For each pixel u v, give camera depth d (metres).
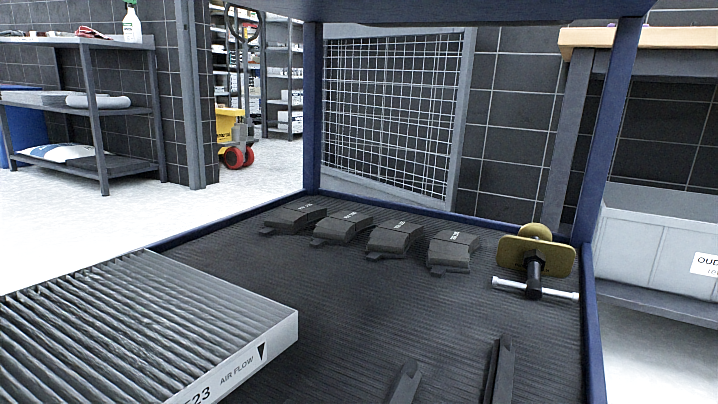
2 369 0.275
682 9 1.388
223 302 0.369
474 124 1.796
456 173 1.480
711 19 1.361
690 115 1.448
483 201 1.861
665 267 1.117
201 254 0.527
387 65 1.910
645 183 1.560
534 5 0.479
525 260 0.500
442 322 0.404
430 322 0.403
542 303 0.449
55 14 2.947
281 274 0.485
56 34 2.694
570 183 1.679
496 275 0.510
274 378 0.318
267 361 0.333
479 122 1.784
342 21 0.698
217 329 0.329
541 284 0.457
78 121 3.142
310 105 0.760
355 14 0.614
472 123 1.798
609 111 0.548
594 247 1.180
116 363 0.291
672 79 1.385
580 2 0.449
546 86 1.632
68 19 2.894
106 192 2.454
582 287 0.490
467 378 0.329
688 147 1.473
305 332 0.377
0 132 2.890
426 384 0.320
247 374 0.314
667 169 1.517
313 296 0.440
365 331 0.383
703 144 1.451
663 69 0.943
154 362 0.294
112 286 0.388
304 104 0.765
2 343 0.312
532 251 0.503
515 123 1.718
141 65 2.669
